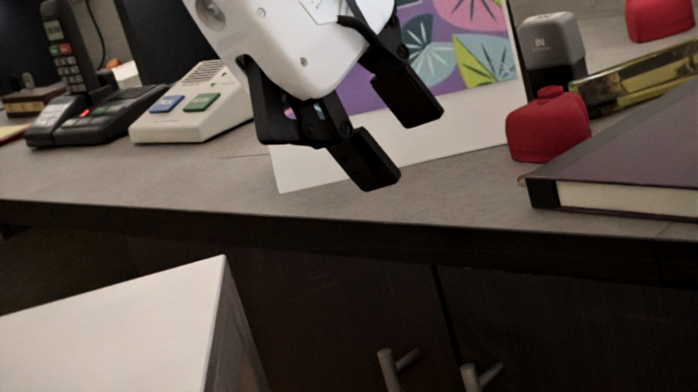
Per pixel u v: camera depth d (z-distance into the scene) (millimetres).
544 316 748
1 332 760
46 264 1542
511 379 796
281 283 943
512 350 783
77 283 1576
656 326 686
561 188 733
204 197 1013
